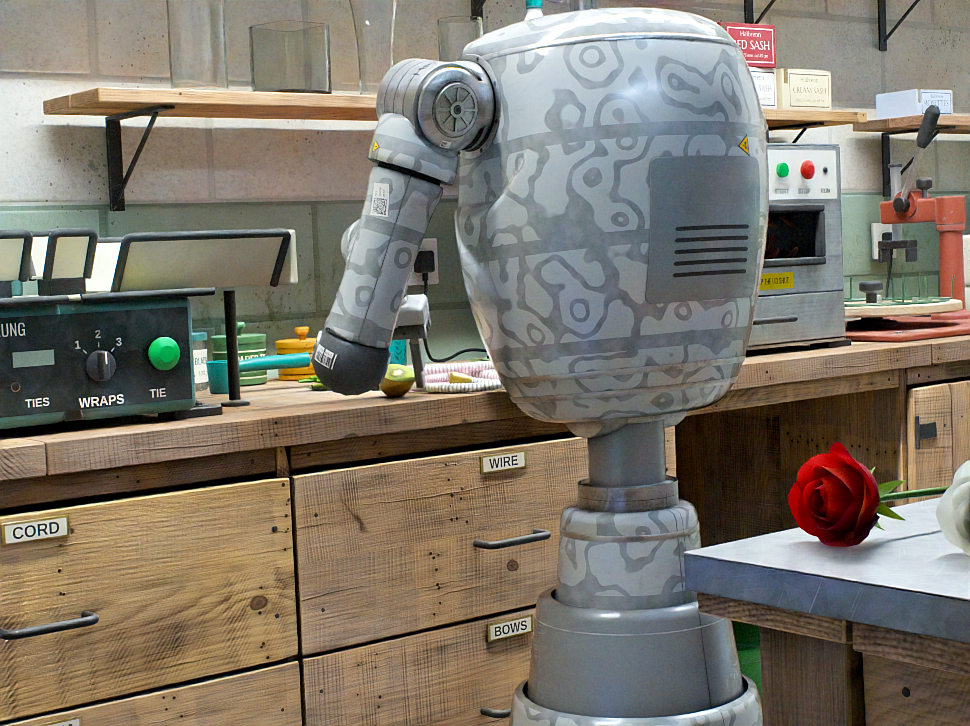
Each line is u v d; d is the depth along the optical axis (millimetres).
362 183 2886
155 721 1971
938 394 2942
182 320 2056
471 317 3050
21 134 2488
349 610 2146
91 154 2561
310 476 2102
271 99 2507
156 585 1968
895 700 973
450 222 3013
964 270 3634
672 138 1842
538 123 1841
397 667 2198
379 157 1862
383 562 2179
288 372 2652
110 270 2218
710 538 3299
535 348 1904
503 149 1887
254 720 2059
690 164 1850
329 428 2118
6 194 2475
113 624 1934
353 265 1894
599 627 1934
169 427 1982
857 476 1035
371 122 2895
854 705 989
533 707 1982
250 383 2589
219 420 2044
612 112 1827
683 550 1974
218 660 2025
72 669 1902
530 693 2027
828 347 2915
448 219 3010
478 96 1877
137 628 1954
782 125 3408
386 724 2189
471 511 2270
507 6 3083
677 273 1857
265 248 2146
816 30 3645
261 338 2602
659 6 3335
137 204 2615
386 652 2186
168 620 1979
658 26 1872
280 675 2081
